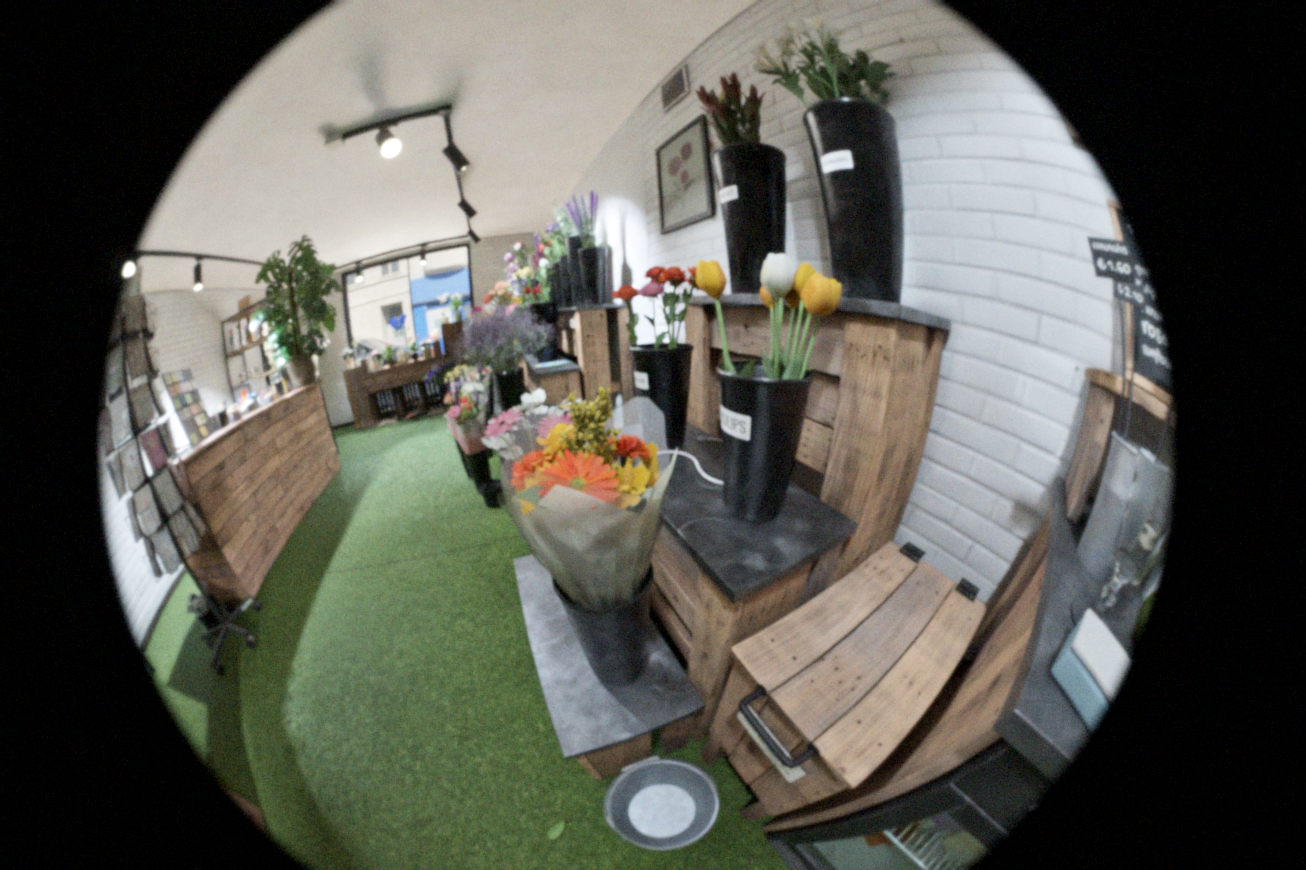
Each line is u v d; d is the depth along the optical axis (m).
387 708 0.676
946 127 0.239
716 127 0.600
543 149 1.698
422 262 3.381
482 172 1.859
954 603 0.351
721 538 0.493
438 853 0.261
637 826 0.447
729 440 0.492
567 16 0.461
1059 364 0.235
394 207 1.944
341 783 0.334
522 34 0.523
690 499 0.600
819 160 0.418
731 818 0.452
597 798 0.530
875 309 0.382
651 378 0.733
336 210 1.474
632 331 0.763
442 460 2.588
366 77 0.400
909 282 0.523
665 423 0.776
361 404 3.542
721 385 0.480
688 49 0.711
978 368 0.423
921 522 0.610
